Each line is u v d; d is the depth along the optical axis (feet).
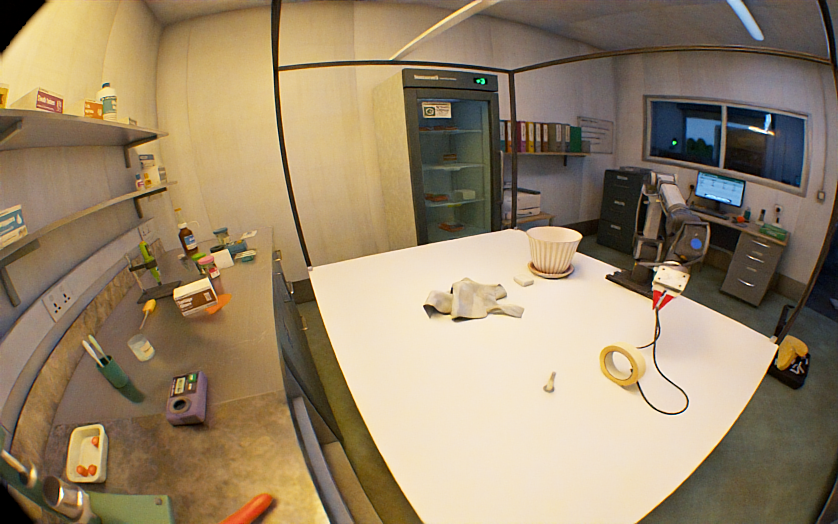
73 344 1.420
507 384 1.992
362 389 1.988
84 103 1.160
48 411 0.703
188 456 0.971
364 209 7.559
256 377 1.637
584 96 8.942
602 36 6.800
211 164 5.306
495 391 1.937
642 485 1.067
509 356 2.275
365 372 2.158
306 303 7.848
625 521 0.872
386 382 2.058
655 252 2.853
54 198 1.374
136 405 1.202
